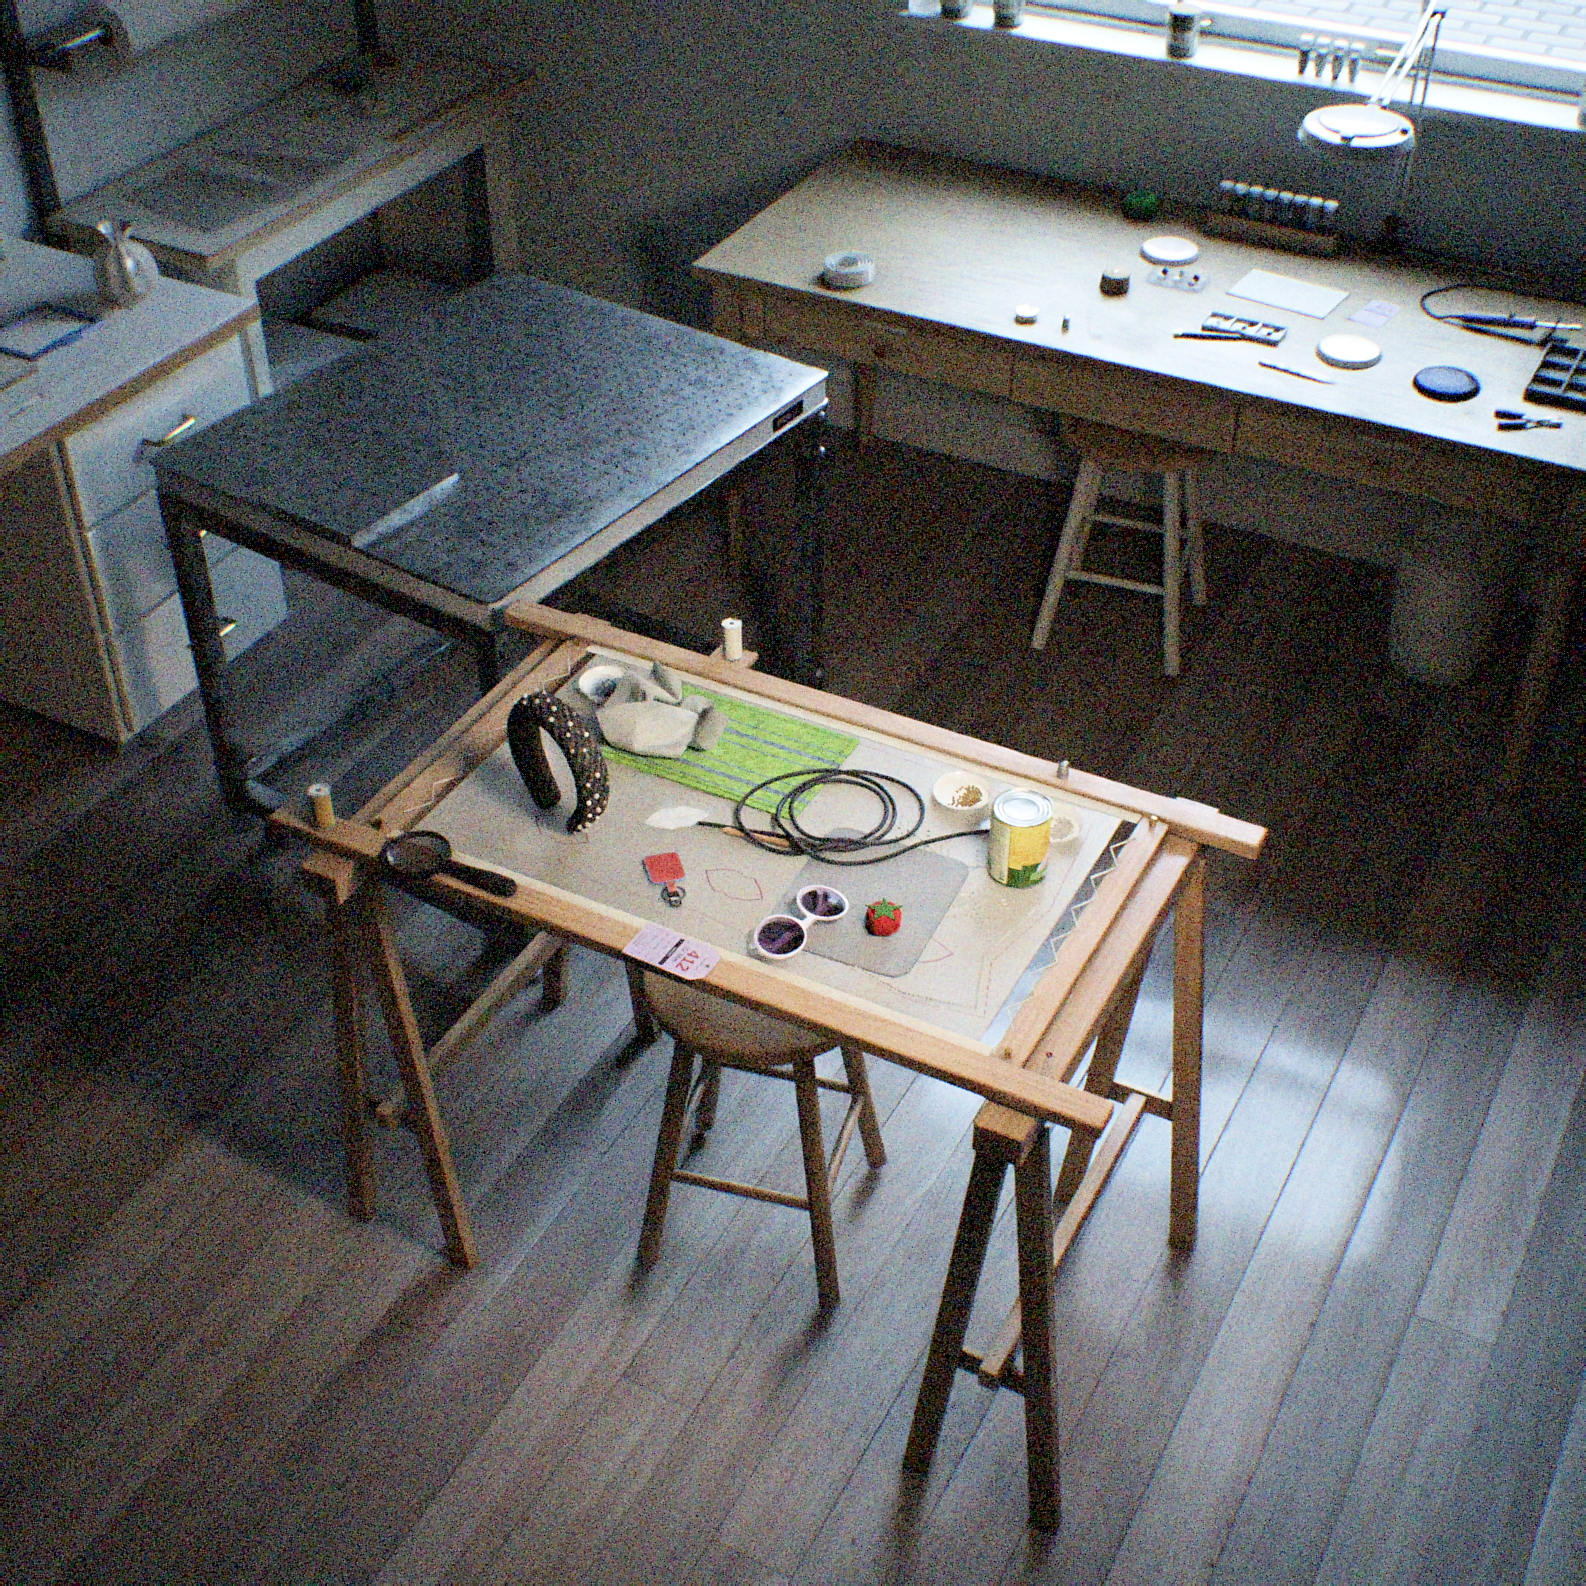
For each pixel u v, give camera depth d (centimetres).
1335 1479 287.7
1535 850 391.8
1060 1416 295.6
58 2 420.2
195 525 350.2
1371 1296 311.8
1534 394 373.3
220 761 385.7
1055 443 491.1
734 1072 347.7
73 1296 312.2
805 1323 308.2
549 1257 317.7
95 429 373.9
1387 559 466.8
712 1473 288.6
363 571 329.1
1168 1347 304.7
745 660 302.8
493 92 481.4
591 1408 296.8
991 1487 286.8
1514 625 450.1
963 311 401.8
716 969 250.6
